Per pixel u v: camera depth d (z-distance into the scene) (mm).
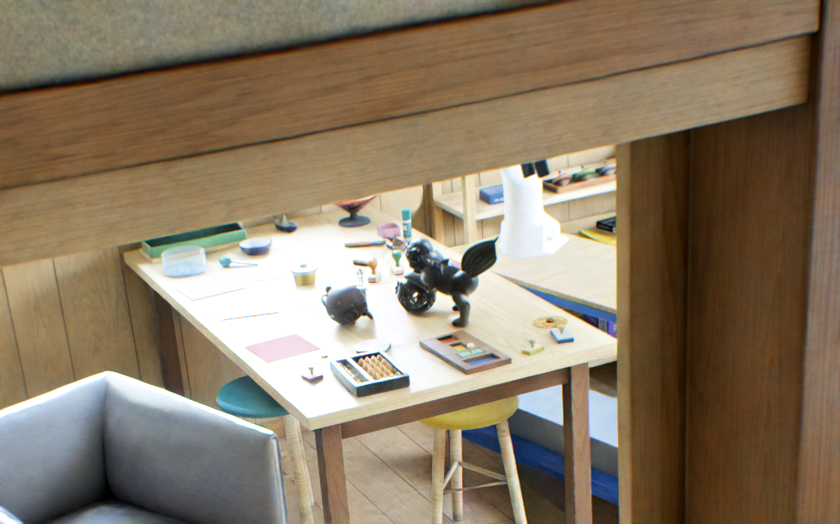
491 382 3904
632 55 1061
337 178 1022
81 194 963
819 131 1139
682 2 1061
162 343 5120
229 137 976
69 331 5082
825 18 1105
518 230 4780
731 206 1248
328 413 3762
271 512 3819
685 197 1305
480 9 1017
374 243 4871
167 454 3894
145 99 948
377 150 1025
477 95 1029
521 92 1042
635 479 1398
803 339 1209
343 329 4257
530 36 1028
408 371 3948
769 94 1123
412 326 4231
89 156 948
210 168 987
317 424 3762
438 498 4540
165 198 983
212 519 3885
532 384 4048
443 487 4586
